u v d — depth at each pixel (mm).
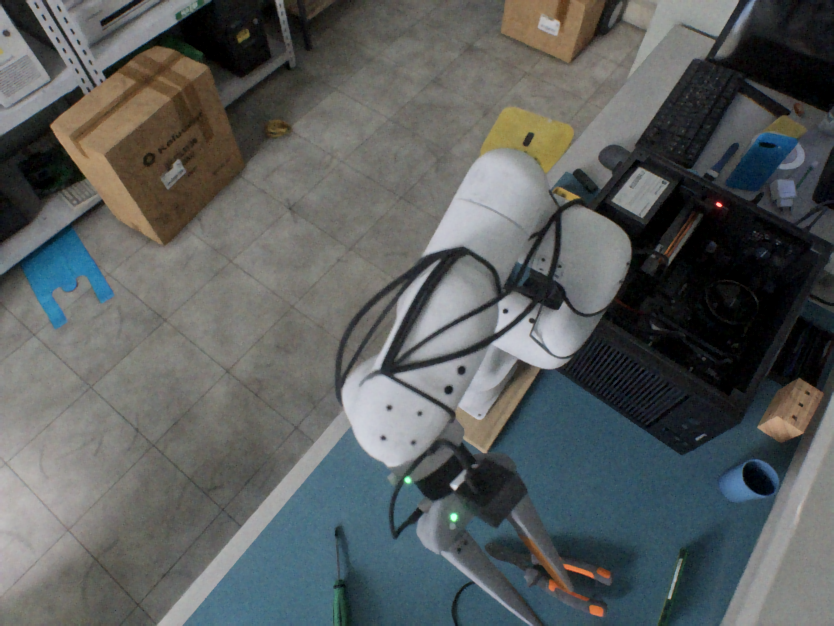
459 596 827
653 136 1264
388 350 416
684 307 1035
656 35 1566
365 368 482
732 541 864
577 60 2703
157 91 1866
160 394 1875
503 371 904
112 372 1913
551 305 861
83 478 1741
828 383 993
